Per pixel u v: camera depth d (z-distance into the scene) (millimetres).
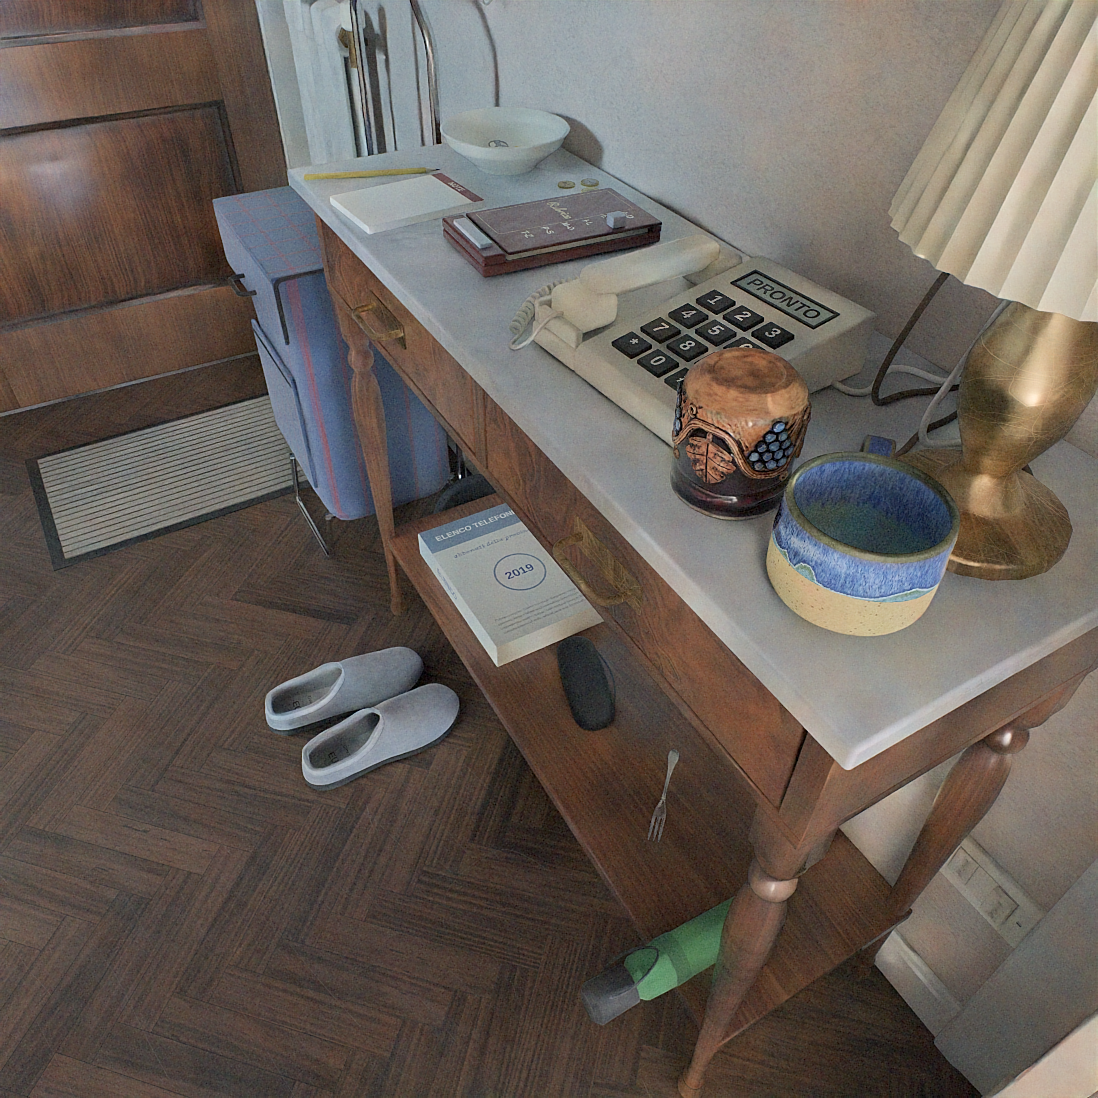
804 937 990
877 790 595
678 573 560
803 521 476
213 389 2174
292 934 1172
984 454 544
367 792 1334
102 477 1894
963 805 833
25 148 1789
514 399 706
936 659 506
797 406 547
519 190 1047
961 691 491
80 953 1149
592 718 1171
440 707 1394
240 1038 1076
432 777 1355
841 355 703
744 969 748
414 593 1653
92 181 1881
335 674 1456
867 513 551
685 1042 1079
